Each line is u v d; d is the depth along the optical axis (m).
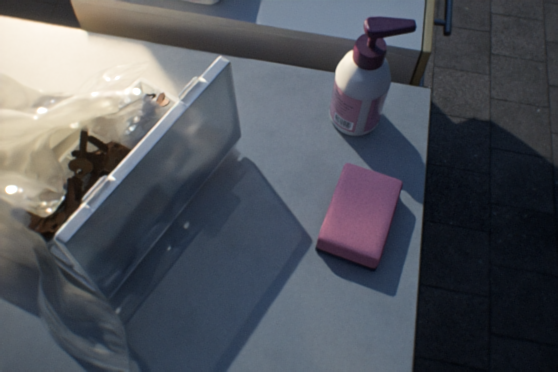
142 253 0.599
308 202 0.668
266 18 0.780
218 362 0.579
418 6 0.798
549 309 1.402
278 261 0.632
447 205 1.532
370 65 0.620
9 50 0.766
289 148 0.704
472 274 1.440
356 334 0.596
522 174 1.585
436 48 1.798
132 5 0.789
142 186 0.538
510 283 1.432
